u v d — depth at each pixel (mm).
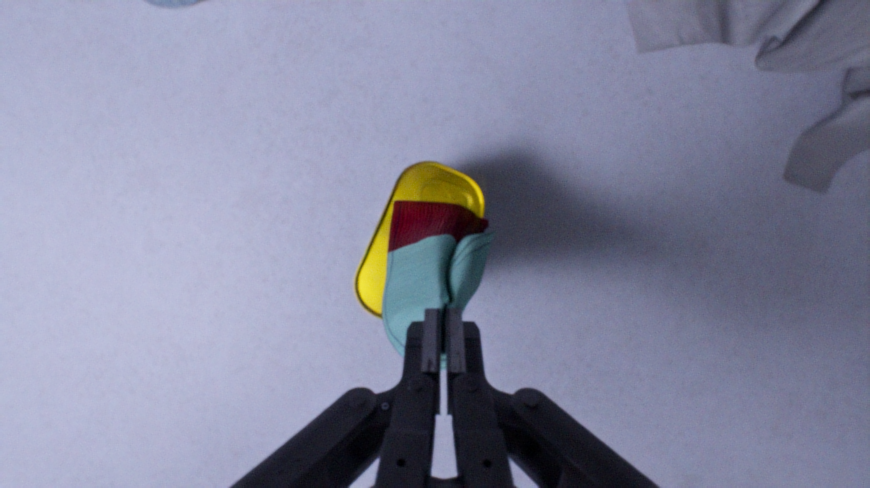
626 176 345
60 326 362
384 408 143
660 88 340
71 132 349
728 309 352
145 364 363
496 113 343
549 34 338
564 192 347
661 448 362
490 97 342
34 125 349
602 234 349
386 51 341
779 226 346
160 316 360
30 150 351
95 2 340
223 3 339
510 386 360
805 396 357
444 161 346
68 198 353
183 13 340
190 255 355
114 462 371
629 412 360
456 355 158
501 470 114
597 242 350
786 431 360
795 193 344
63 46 344
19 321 362
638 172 345
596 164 345
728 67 337
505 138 344
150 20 341
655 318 354
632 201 347
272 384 363
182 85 345
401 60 341
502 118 343
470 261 209
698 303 352
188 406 365
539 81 341
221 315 359
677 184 345
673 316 353
